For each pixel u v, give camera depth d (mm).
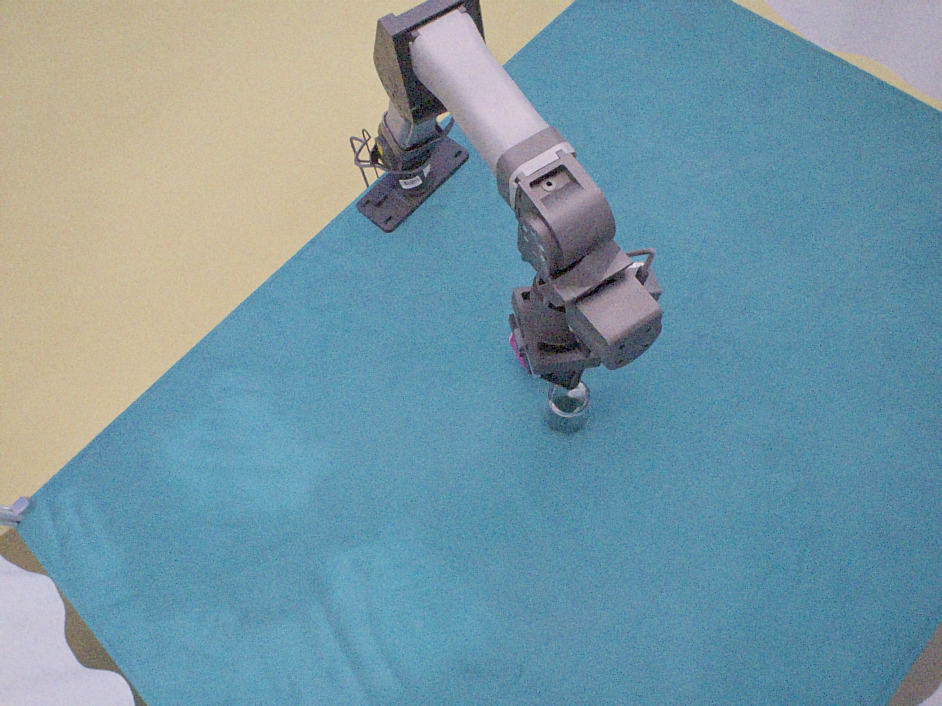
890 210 933
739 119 1011
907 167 956
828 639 741
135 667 789
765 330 882
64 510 868
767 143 991
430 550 812
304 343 930
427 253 967
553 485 829
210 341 943
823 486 802
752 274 913
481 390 883
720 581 772
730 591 768
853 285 895
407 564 808
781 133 995
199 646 792
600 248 534
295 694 764
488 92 535
